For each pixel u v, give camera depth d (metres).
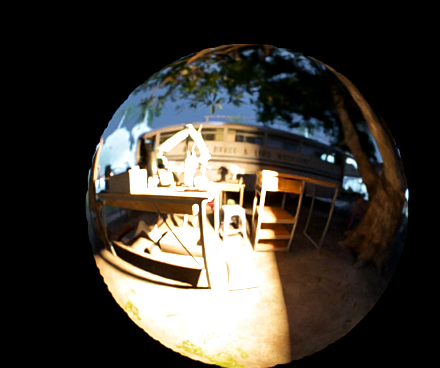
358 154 1.327
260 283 0.886
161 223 1.718
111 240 0.608
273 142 5.385
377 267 0.709
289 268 1.105
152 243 0.871
